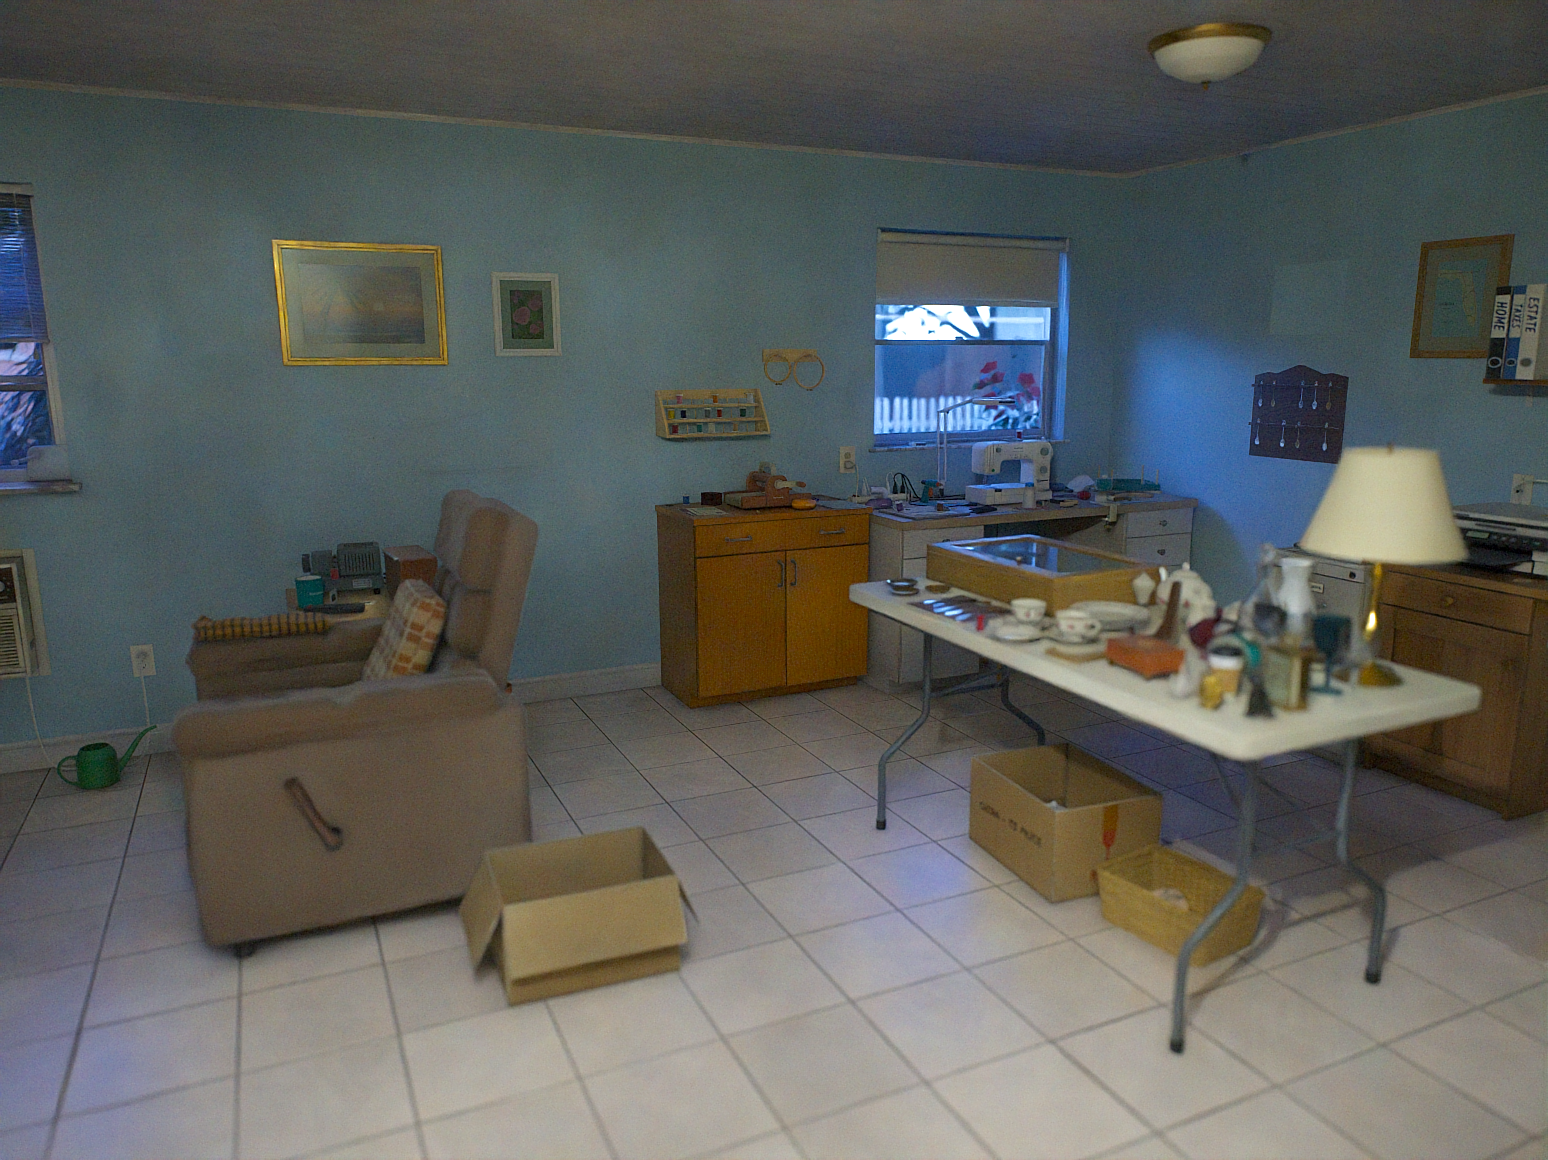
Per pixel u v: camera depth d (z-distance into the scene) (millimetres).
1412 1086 2183
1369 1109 2117
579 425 4501
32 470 3804
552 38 3070
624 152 4382
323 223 3971
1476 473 3985
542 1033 2362
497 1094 2167
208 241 3829
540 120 4143
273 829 2577
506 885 2704
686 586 4432
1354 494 2226
